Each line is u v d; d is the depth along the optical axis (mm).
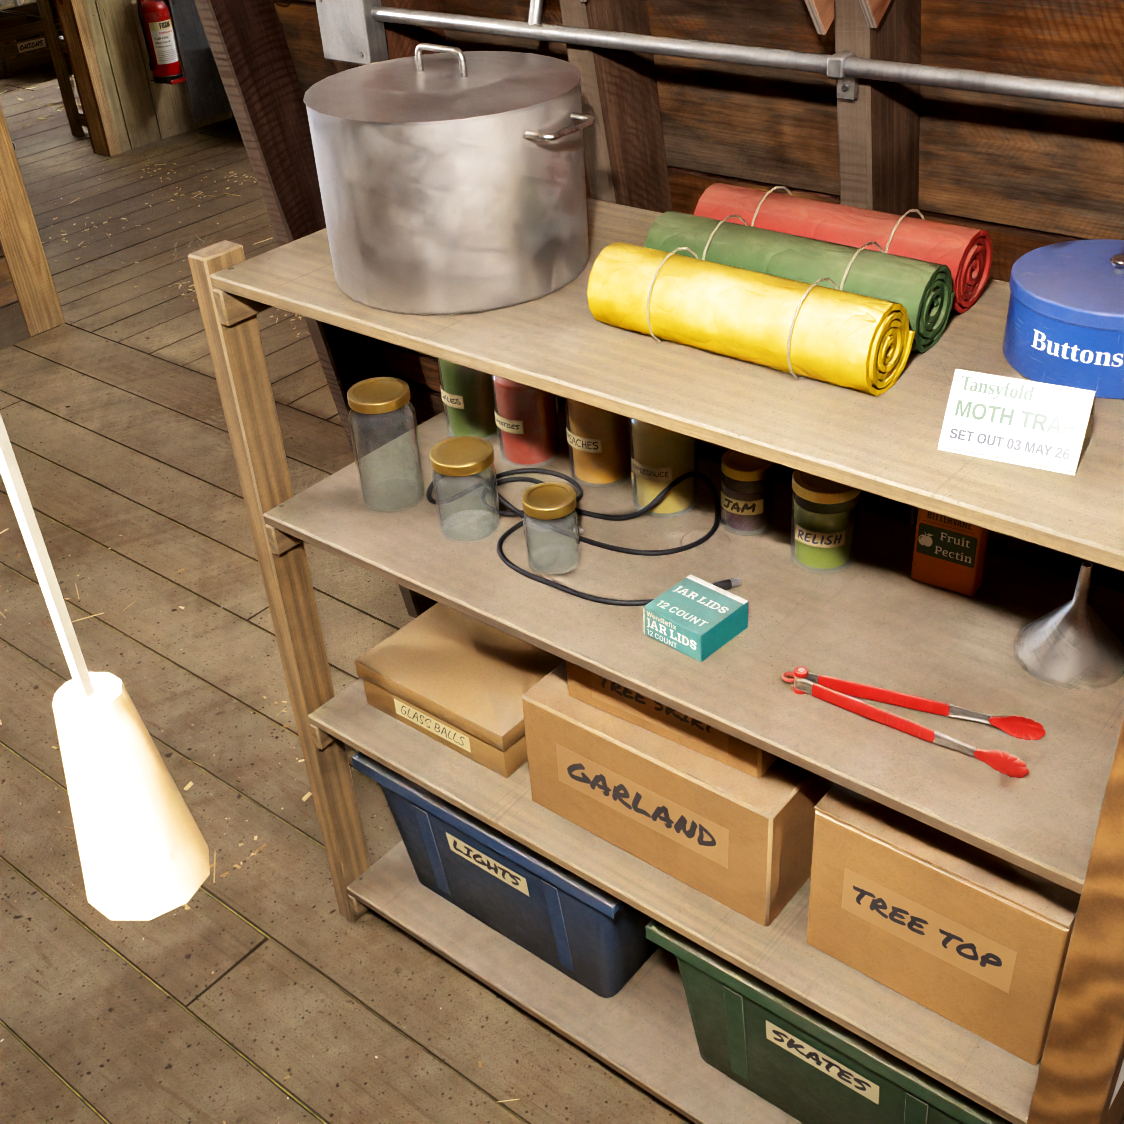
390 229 1453
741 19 1704
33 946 2357
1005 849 1253
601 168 1832
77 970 2305
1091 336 1210
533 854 1938
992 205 1645
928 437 1196
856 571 1652
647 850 1749
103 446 3982
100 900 181
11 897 2459
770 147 1802
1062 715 1403
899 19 1504
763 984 1720
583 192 1551
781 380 1312
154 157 6608
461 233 1444
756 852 1600
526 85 1453
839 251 1356
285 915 2382
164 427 4065
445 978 2243
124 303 4957
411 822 2155
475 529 1790
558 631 1584
